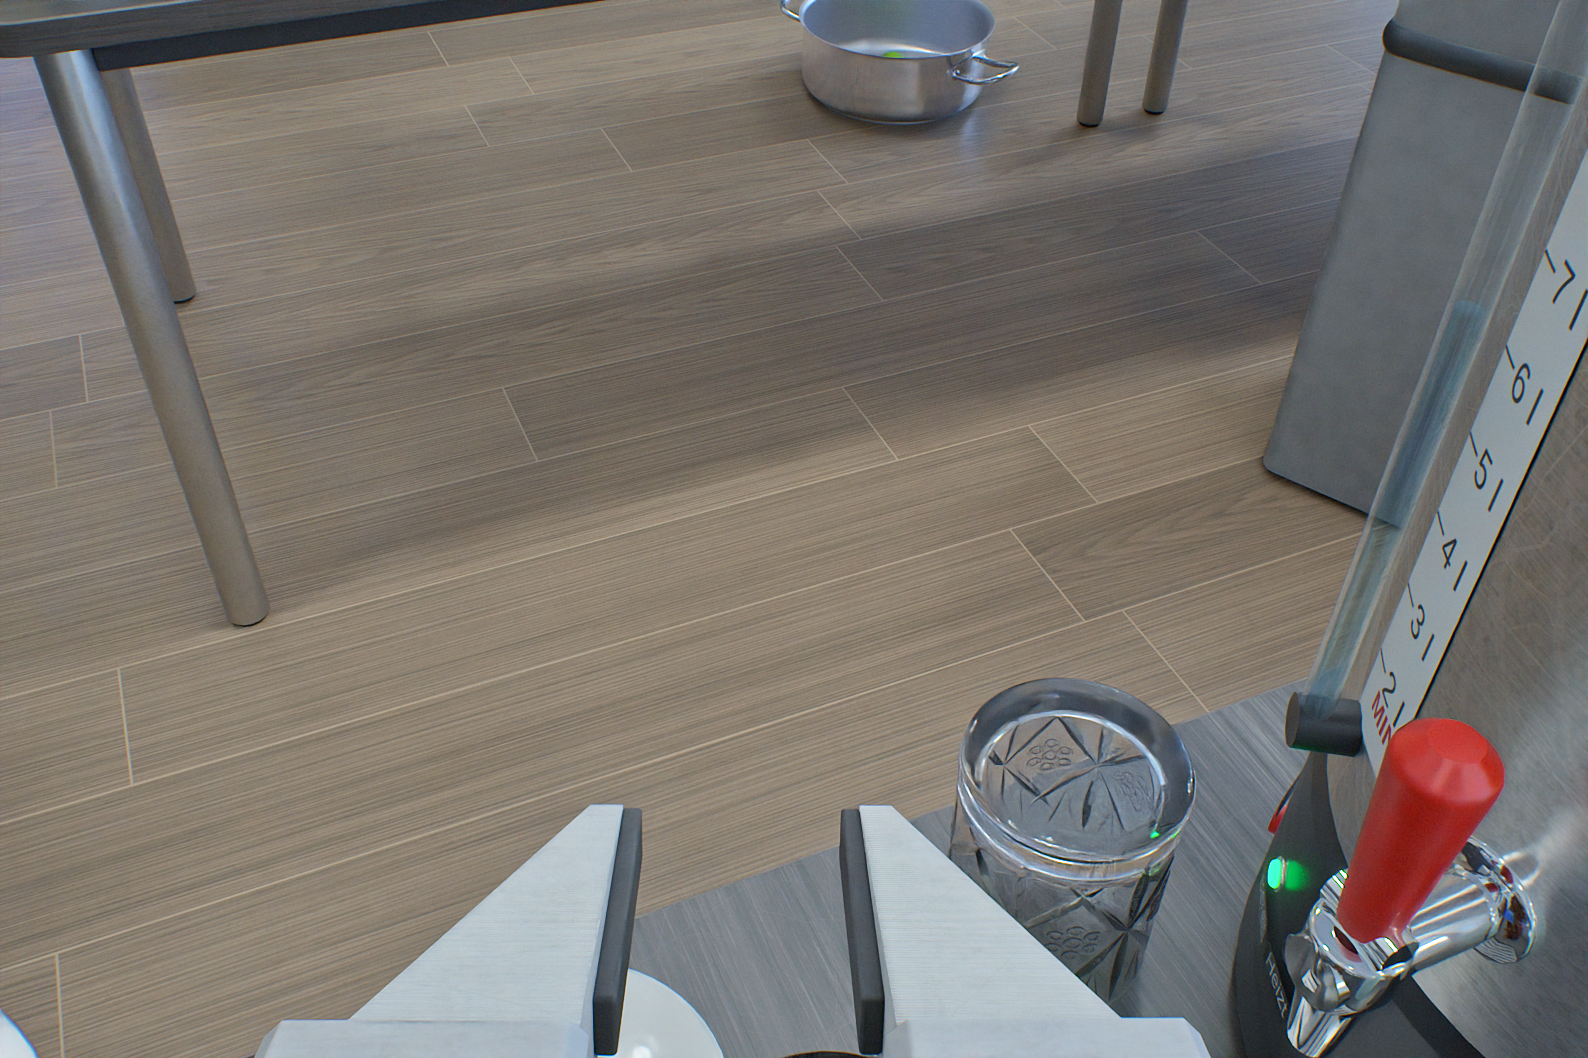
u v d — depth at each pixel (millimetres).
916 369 2140
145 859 1462
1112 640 1728
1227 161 2662
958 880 135
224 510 1594
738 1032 522
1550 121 1504
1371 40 3098
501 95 2795
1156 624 1750
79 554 1797
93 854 1465
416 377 2094
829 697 1649
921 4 2919
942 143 2689
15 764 1549
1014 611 1761
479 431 2003
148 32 1216
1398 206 1652
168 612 1725
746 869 1471
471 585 1772
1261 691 1672
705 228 2434
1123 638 1731
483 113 2736
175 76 2824
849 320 2234
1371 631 432
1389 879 315
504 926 125
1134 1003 534
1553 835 338
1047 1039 108
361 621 1722
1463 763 292
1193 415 2071
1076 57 2995
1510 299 349
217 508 1586
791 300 2273
